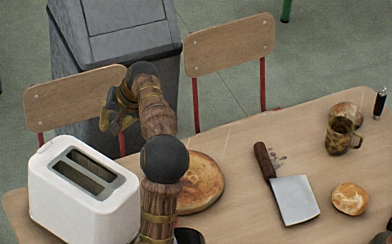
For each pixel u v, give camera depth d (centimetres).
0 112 370.4
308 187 264.0
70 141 245.9
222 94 385.9
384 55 410.1
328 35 417.3
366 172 272.0
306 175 269.7
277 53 406.4
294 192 262.1
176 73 314.9
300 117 286.3
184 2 427.3
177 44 306.2
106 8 296.9
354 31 420.5
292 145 277.7
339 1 435.3
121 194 234.3
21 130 364.3
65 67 316.4
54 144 244.8
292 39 413.7
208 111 378.4
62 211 238.5
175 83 317.9
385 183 269.5
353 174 271.1
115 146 325.9
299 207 258.4
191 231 233.7
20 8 416.7
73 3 293.3
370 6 434.2
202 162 265.0
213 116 376.5
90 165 245.2
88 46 295.1
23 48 398.0
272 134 280.4
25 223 250.9
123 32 299.0
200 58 301.9
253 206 260.2
